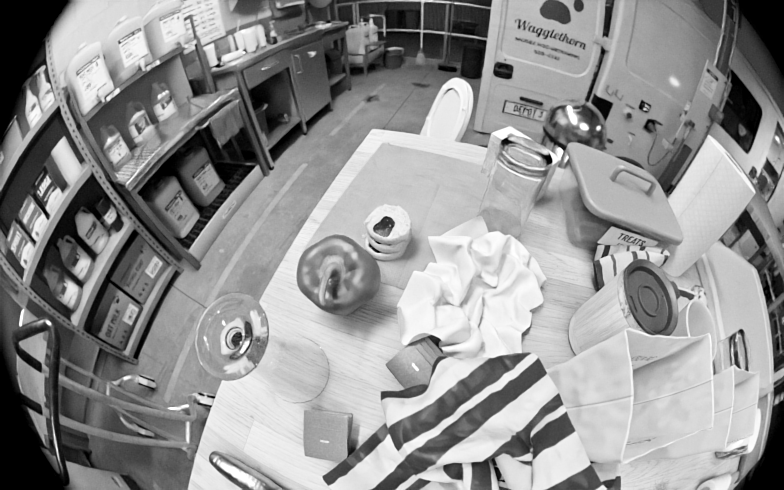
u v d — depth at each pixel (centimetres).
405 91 262.1
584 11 96.1
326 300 22.5
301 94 178.9
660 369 14.6
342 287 23.5
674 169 121.4
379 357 25.3
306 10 191.2
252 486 14.1
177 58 95.7
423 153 44.7
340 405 22.2
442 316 26.1
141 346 95.0
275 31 164.5
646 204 26.6
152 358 92.6
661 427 11.1
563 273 30.7
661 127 129.2
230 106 112.3
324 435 18.8
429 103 242.0
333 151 190.7
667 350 12.3
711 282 27.5
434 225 35.1
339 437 18.8
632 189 28.3
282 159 187.7
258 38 128.0
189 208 126.5
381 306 28.6
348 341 26.2
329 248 24.6
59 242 41.5
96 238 67.5
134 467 46.8
